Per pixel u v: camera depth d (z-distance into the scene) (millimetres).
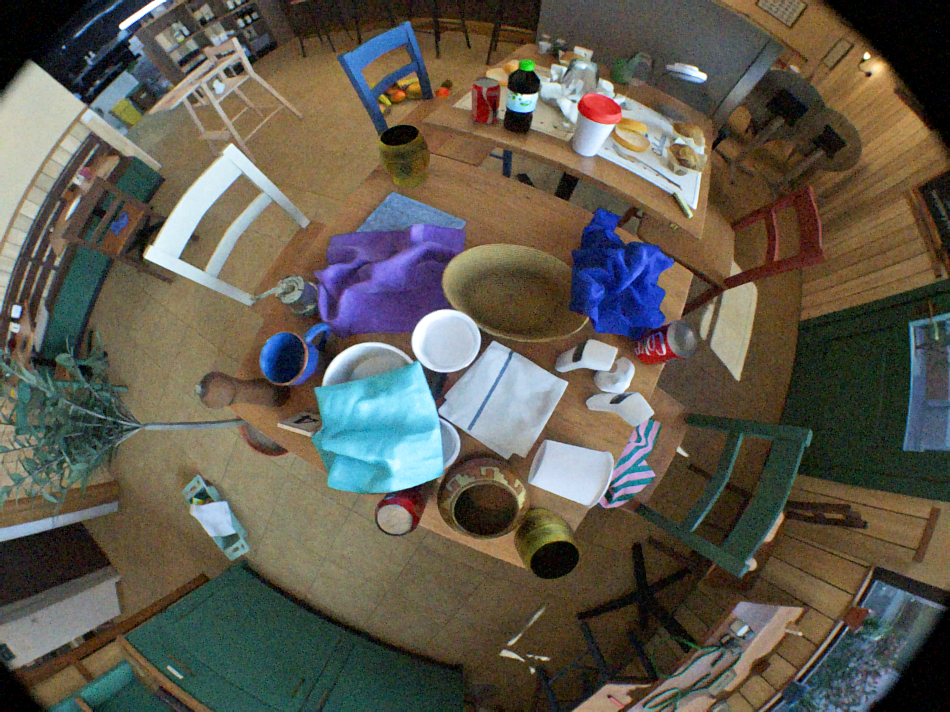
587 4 392
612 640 1107
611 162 526
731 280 744
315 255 528
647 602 1002
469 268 480
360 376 498
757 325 1207
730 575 695
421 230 490
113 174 1020
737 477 1154
